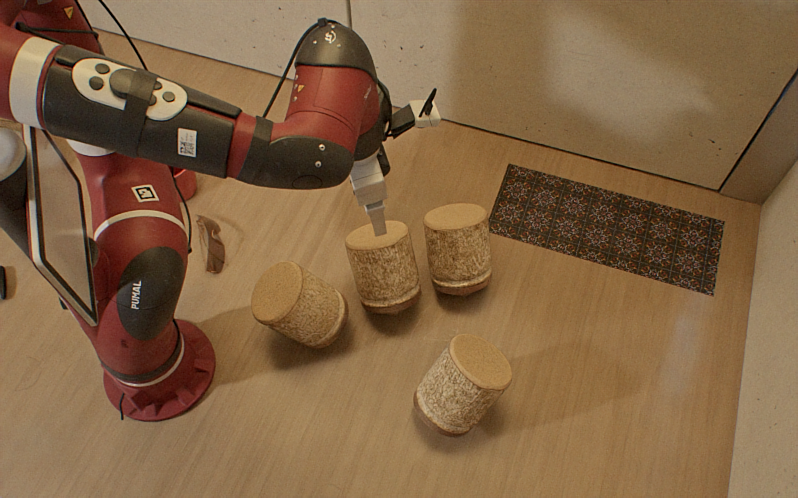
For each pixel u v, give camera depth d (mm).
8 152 733
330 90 723
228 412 1229
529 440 1204
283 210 1453
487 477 1171
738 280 1367
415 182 1491
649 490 1160
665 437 1206
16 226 791
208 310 1333
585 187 1483
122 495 1156
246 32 1556
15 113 659
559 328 1313
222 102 690
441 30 1362
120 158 986
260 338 1303
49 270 748
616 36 1239
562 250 1402
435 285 1301
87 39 844
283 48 1559
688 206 1458
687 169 1449
